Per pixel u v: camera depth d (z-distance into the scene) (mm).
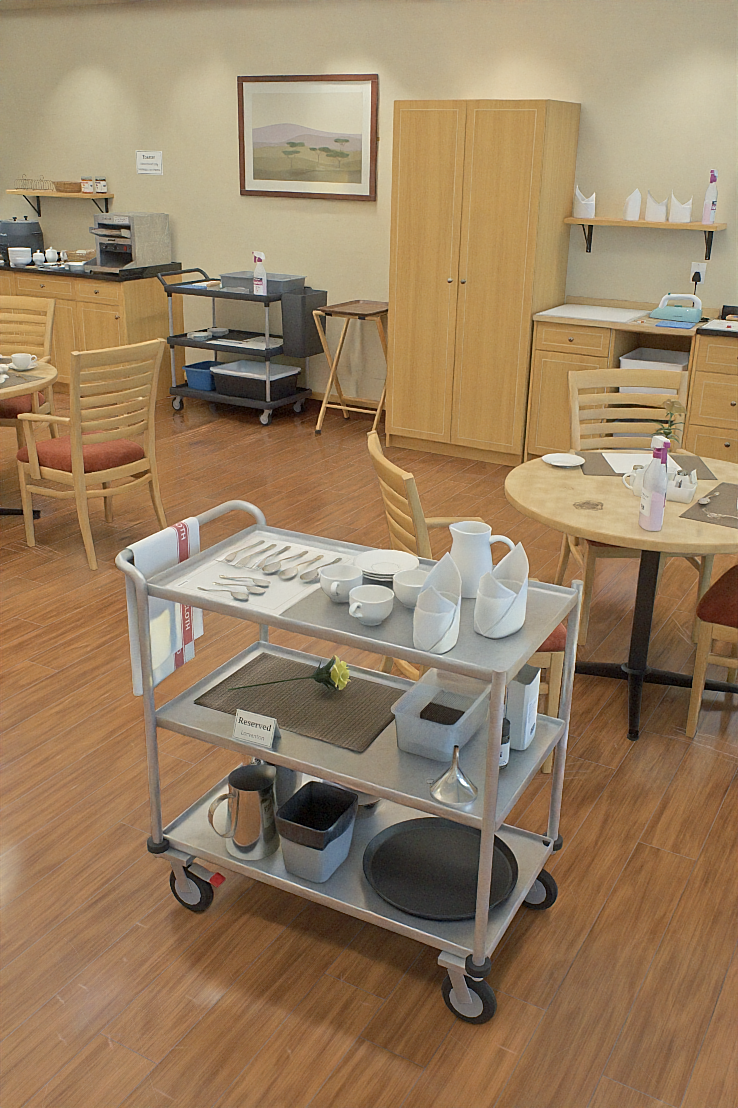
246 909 2572
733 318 5600
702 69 5505
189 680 3664
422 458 6338
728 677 3707
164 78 7173
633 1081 2116
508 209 5693
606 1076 2127
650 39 5585
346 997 2312
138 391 4564
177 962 2401
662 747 3307
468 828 2568
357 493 5675
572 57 5810
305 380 7354
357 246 6830
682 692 3646
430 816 2630
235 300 7443
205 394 7087
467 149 5704
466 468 6156
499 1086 2099
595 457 3783
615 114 5789
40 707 3471
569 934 2510
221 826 2576
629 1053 2182
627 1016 2275
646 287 5991
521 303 5819
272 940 2473
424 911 2294
